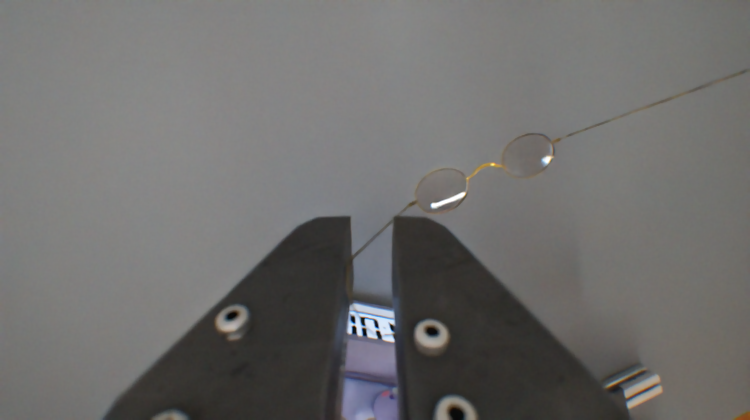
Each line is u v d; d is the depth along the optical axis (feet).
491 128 0.894
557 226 0.968
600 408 0.174
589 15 0.893
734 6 0.960
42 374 0.800
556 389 0.182
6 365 0.784
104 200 0.768
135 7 0.725
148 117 0.759
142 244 0.794
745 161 1.043
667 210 1.022
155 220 0.792
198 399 0.177
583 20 0.892
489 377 0.188
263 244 0.840
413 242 0.298
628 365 1.082
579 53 0.904
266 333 0.214
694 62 0.964
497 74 0.875
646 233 1.021
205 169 0.793
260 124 0.799
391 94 0.839
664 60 0.948
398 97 0.843
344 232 0.312
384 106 0.840
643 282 1.045
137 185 0.775
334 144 0.833
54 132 0.733
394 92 0.839
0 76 0.703
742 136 1.028
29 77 0.712
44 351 0.793
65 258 0.772
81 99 0.733
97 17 0.716
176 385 0.184
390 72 0.831
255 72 0.781
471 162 0.898
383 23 0.812
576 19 0.889
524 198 0.938
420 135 0.865
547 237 0.968
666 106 0.970
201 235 0.813
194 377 0.188
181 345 0.207
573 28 0.891
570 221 0.973
